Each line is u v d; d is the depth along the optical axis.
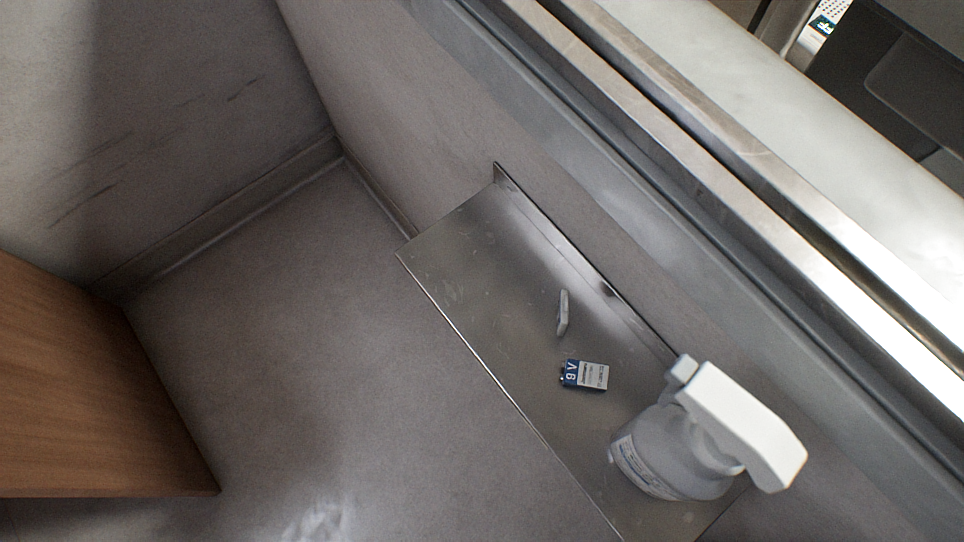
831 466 0.428
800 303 0.352
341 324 1.406
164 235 1.378
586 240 0.556
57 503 1.244
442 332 1.396
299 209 1.538
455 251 0.630
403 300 1.430
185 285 1.451
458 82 0.579
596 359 0.580
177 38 1.035
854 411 0.340
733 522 0.717
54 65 0.930
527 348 0.586
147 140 1.152
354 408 1.323
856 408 0.337
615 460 0.528
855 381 0.336
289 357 1.373
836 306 0.328
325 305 1.426
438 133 0.746
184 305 1.429
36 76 0.924
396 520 1.226
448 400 1.329
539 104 0.437
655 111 0.385
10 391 0.835
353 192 1.557
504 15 0.438
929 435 0.319
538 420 0.556
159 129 1.151
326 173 1.583
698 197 0.375
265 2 1.099
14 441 0.774
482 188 0.734
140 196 1.244
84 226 1.204
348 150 1.489
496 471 1.265
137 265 1.388
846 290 0.332
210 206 1.410
